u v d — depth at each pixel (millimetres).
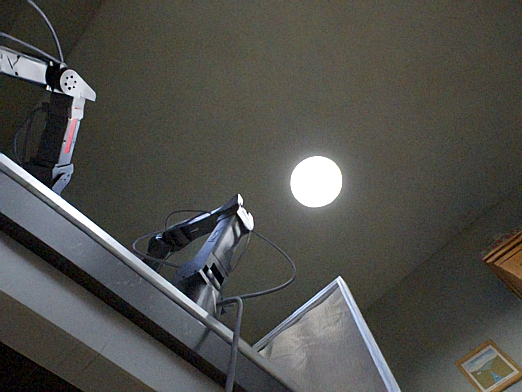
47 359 166
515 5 1907
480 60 2001
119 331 187
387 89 2049
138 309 200
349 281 2526
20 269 169
